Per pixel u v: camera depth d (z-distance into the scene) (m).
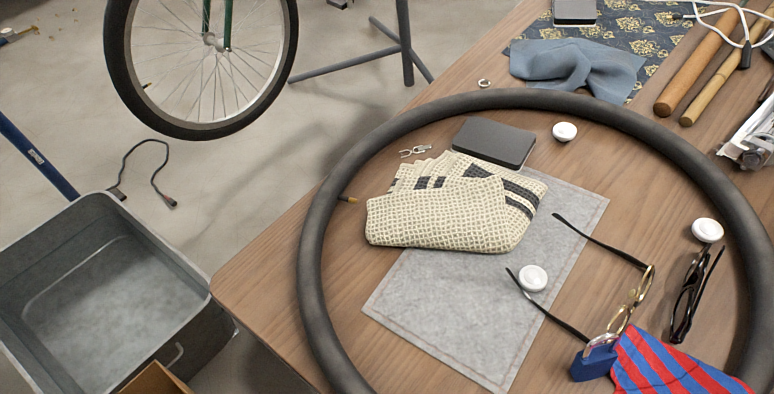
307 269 0.689
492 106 0.881
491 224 0.697
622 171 0.789
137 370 1.216
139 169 1.931
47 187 1.911
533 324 0.649
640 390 0.592
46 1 2.711
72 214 1.537
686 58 0.932
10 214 1.845
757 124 0.782
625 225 0.730
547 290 0.676
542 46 0.986
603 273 0.687
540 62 0.908
